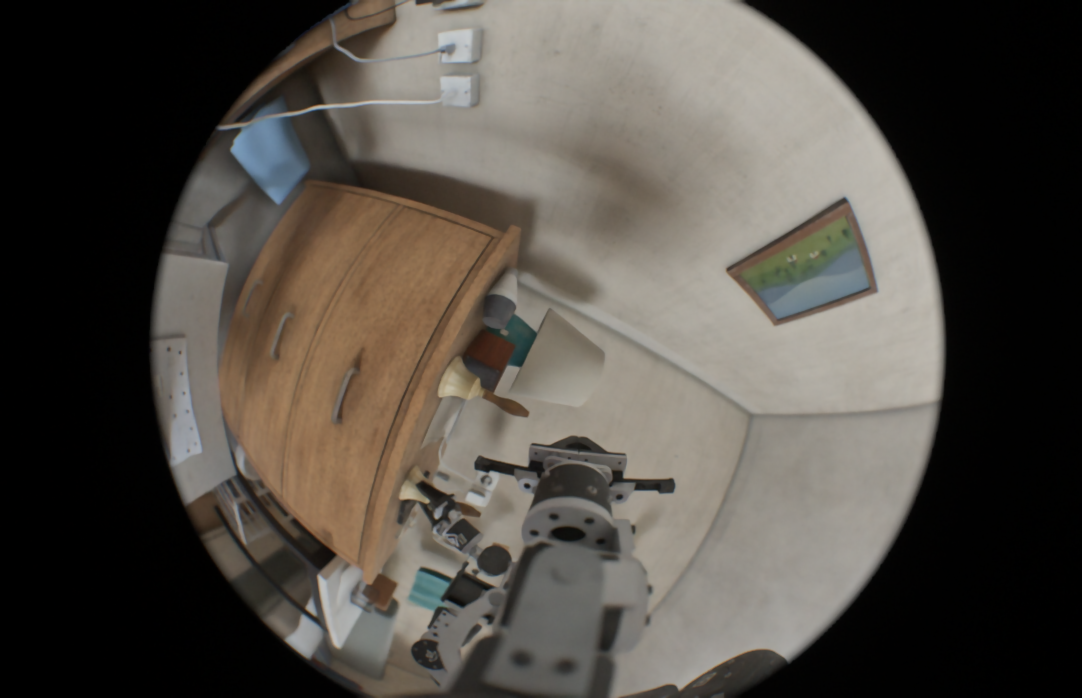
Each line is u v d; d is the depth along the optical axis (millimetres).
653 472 936
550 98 223
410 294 341
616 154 295
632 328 907
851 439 329
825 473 411
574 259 656
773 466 777
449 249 367
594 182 376
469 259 371
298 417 252
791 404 719
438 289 352
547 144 323
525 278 902
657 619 659
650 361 1027
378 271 335
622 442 934
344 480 257
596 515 100
